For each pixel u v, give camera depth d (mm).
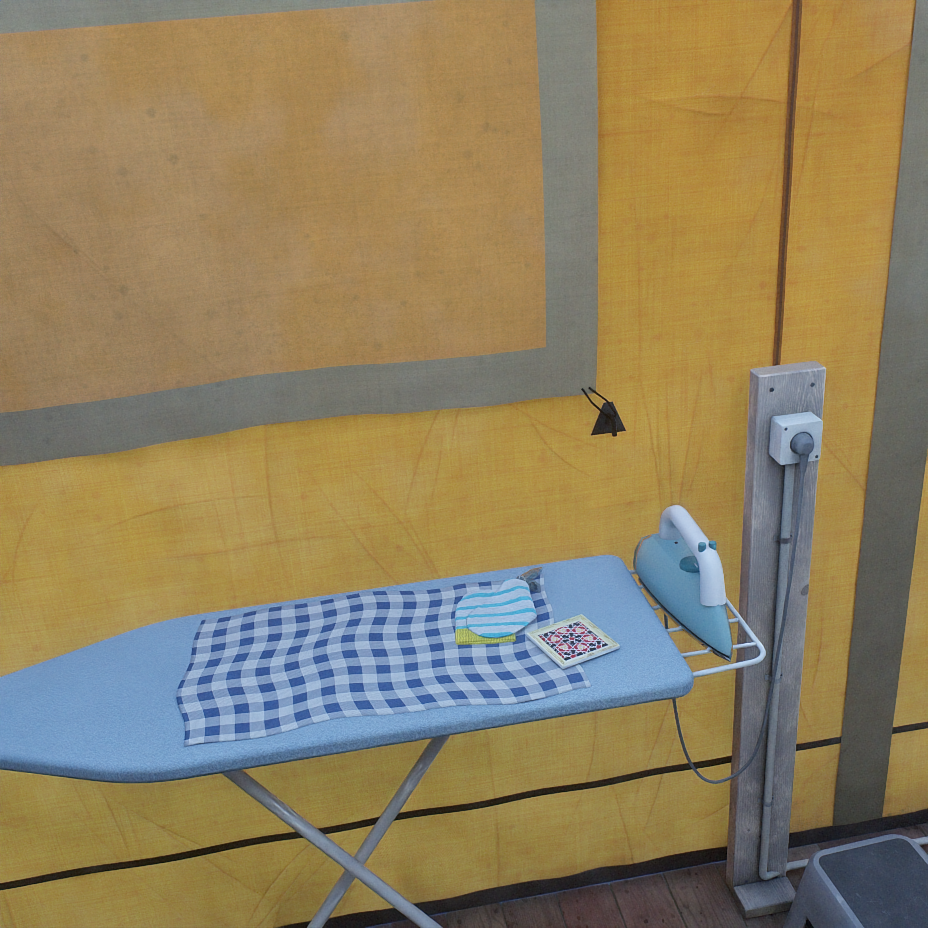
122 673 1592
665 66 1620
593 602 1682
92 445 1691
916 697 2230
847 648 2145
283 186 1573
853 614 2111
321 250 1629
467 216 1636
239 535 1808
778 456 1777
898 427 1949
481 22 1533
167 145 1531
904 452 1973
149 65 1490
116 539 1778
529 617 1633
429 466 1824
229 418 1708
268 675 1561
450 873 2202
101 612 1823
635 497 1919
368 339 1696
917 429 1958
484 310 1701
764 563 1908
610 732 2121
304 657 1597
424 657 1576
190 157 1543
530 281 1694
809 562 1924
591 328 1748
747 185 1717
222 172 1551
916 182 1761
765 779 2107
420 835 2152
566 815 2195
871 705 2213
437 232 1642
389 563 1886
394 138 1576
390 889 1754
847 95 1685
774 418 1778
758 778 2118
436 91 1565
